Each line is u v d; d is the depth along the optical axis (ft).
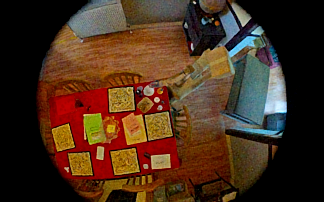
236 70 6.800
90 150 3.880
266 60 6.767
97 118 3.984
